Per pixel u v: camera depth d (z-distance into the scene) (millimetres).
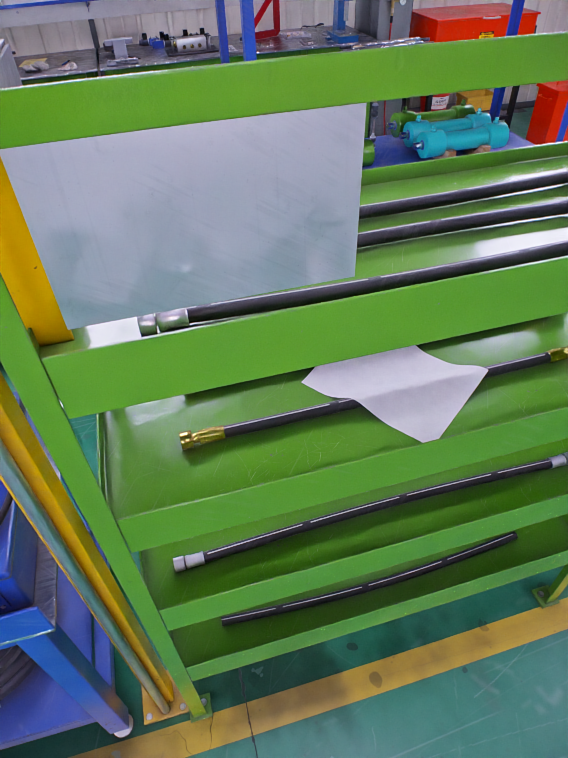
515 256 702
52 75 3206
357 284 664
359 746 1318
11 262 553
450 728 1339
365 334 619
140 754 1319
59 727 1207
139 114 400
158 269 496
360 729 1345
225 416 945
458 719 1353
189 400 978
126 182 435
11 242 539
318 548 1075
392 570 1347
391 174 937
